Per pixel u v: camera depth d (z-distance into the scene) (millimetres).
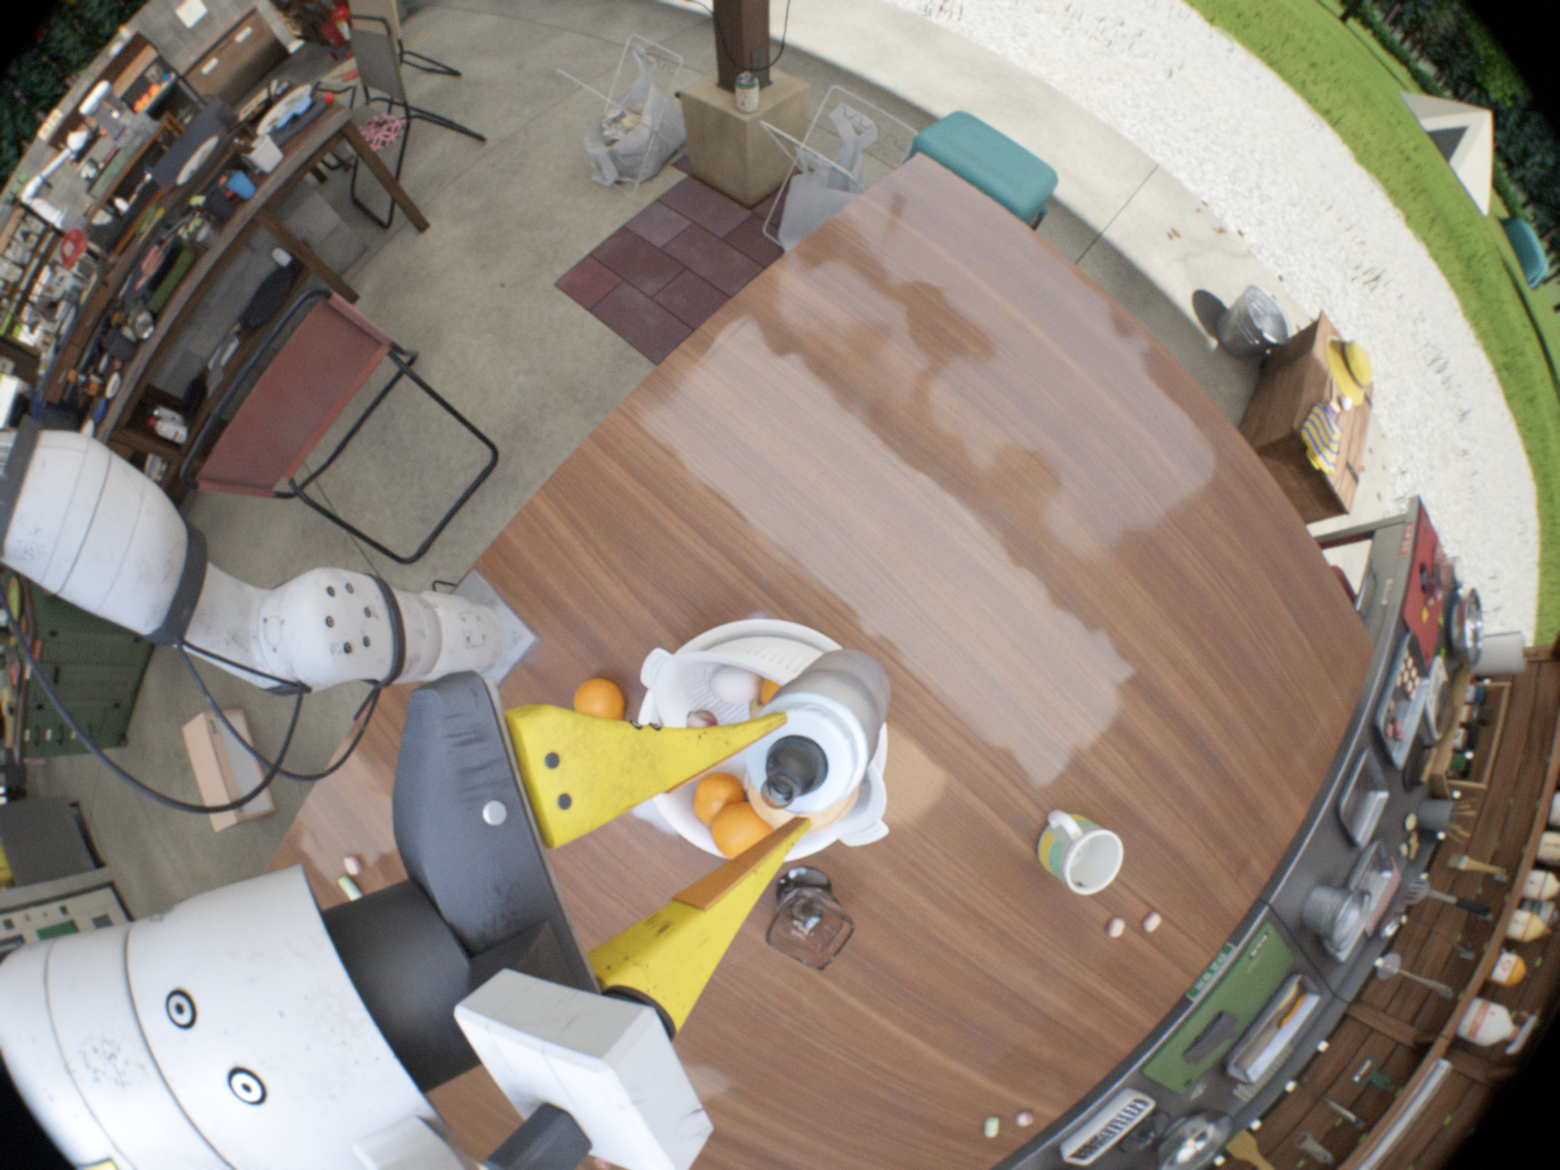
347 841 616
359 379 1206
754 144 1394
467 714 112
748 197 1626
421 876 99
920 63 1826
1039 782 625
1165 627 647
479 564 665
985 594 655
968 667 644
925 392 688
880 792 422
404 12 2030
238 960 52
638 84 1415
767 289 708
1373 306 1718
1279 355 1477
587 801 134
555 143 1762
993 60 1845
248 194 956
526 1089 61
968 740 634
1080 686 639
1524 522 1488
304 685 326
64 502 117
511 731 129
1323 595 648
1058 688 639
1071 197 1715
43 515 104
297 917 68
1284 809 604
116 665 1261
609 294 1653
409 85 1894
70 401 1250
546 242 1688
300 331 823
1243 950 586
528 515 672
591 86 1814
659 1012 81
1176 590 653
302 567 1551
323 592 331
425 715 110
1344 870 593
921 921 604
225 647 273
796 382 690
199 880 1380
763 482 674
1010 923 601
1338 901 511
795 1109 563
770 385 690
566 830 128
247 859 1408
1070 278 714
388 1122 51
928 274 711
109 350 816
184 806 149
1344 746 649
